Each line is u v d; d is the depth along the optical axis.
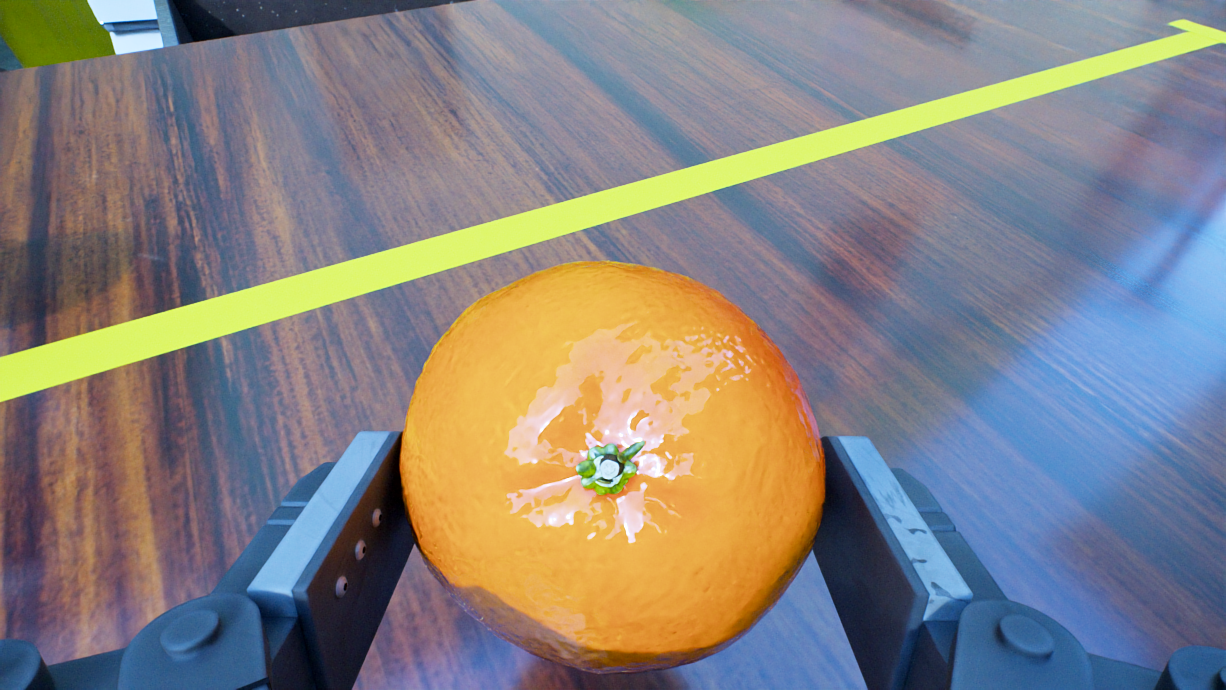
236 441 0.202
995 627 0.067
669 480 0.080
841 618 0.096
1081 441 0.212
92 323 0.238
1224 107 0.403
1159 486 0.200
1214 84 0.429
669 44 0.449
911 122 0.374
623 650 0.086
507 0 0.505
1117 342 0.246
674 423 0.081
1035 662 0.063
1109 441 0.212
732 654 0.161
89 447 0.199
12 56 1.897
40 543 0.176
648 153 0.339
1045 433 0.214
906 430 0.213
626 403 0.081
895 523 0.084
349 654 0.083
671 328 0.088
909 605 0.074
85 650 0.157
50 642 0.158
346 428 0.207
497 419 0.083
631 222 0.294
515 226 0.289
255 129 0.346
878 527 0.083
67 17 1.477
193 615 0.065
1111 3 0.548
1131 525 0.190
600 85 0.398
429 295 0.254
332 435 0.205
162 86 0.380
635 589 0.080
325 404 0.214
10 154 0.321
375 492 0.092
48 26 1.469
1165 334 0.250
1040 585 0.176
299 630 0.073
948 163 0.341
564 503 0.079
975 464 0.204
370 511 0.090
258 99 0.371
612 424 0.081
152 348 0.229
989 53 0.456
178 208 0.291
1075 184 0.330
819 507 0.093
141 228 0.280
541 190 0.311
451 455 0.086
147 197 0.297
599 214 0.297
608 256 0.275
